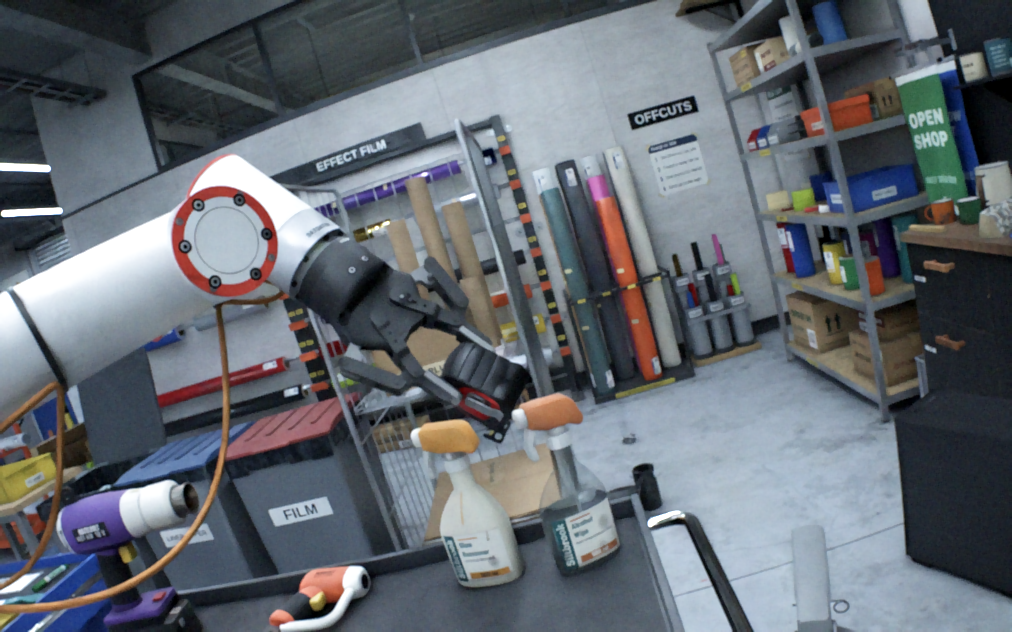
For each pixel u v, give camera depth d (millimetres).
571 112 4287
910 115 2222
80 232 4767
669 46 4141
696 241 4371
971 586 1452
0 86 3596
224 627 918
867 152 2932
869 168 2964
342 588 897
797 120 2815
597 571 799
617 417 3767
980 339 1702
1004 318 1552
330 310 545
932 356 2029
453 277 2698
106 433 3014
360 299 556
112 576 857
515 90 4293
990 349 1657
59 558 1568
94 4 3795
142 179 4633
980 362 1727
